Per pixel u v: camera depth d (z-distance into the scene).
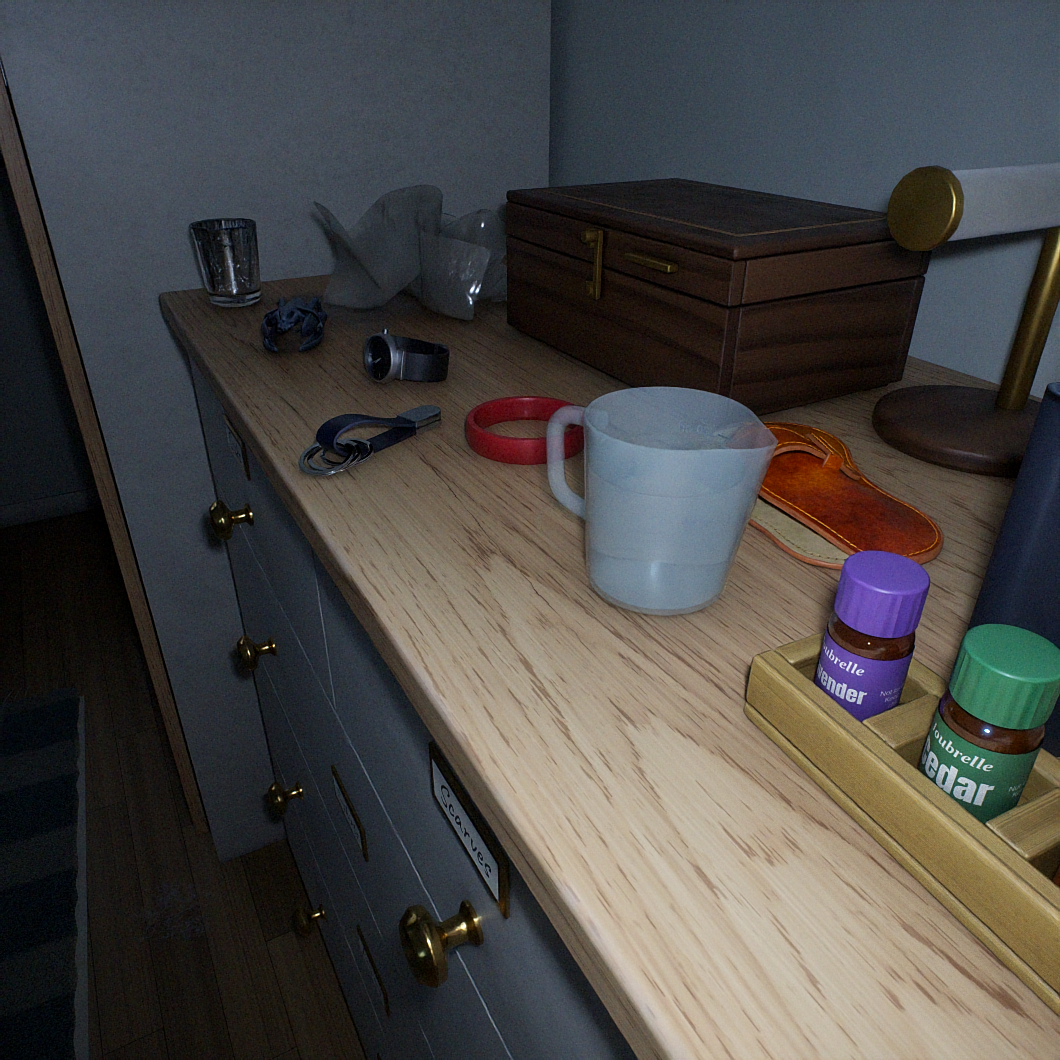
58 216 0.796
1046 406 0.218
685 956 0.206
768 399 0.509
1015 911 0.197
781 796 0.252
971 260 0.597
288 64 0.834
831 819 0.244
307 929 0.949
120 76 0.772
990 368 0.604
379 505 0.416
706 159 0.806
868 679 0.246
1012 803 0.220
